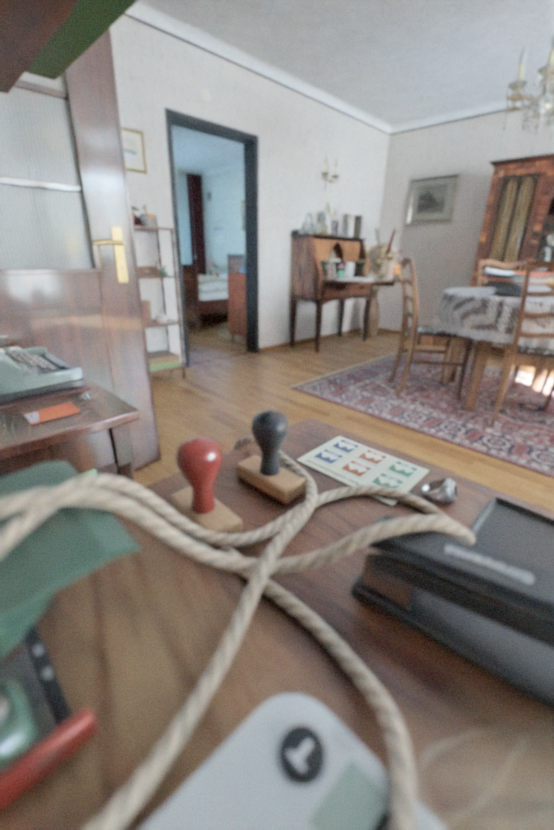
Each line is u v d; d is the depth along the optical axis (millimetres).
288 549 256
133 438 1789
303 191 3937
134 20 2439
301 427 440
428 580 189
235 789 125
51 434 674
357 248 4460
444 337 2687
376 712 164
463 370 2750
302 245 3904
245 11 2462
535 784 140
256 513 291
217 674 163
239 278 4141
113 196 1419
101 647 189
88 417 745
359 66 3155
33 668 171
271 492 304
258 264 3786
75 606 211
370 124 4364
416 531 208
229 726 158
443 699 169
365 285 4442
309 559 209
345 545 203
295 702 151
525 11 2374
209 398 2801
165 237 3034
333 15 2485
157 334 3238
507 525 278
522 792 138
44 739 139
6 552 145
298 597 220
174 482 329
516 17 2438
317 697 169
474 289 2979
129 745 150
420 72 3227
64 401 823
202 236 7826
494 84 3399
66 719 153
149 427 1834
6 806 132
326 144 3971
